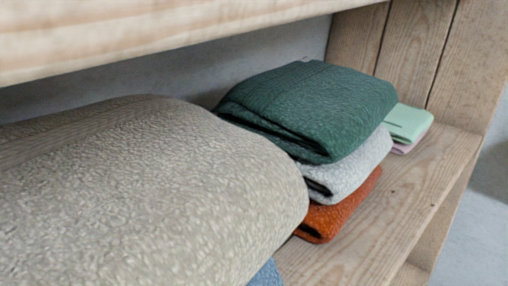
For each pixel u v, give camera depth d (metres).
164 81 0.594
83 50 0.070
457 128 0.852
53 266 0.217
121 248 0.233
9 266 0.214
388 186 0.634
